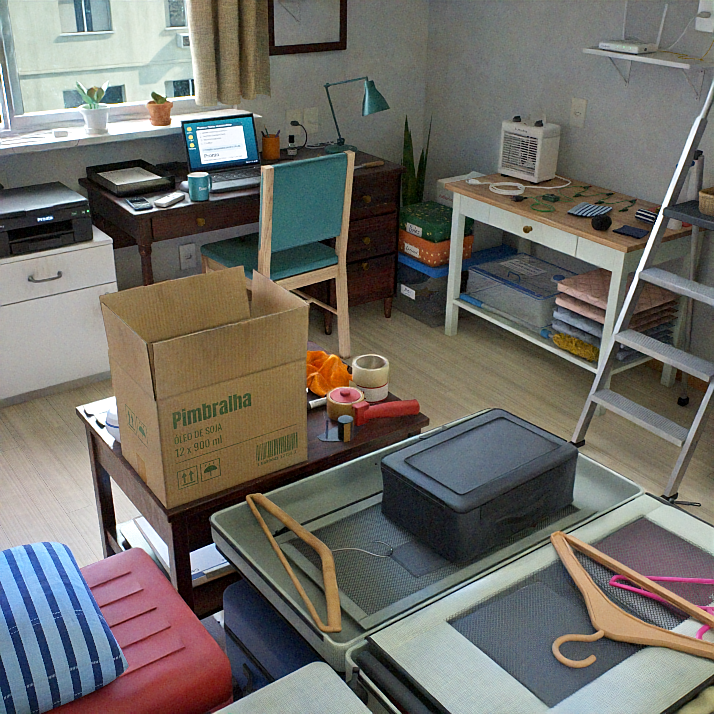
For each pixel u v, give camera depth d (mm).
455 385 3709
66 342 3488
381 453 1926
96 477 2240
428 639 1356
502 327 4241
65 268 3372
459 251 3961
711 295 2901
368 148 4581
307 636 1456
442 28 4432
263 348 1795
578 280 3626
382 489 1897
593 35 3705
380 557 1685
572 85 3860
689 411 3542
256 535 1752
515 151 3891
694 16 3230
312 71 4218
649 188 3668
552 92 3960
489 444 1770
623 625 1359
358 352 3975
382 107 3969
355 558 1683
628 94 3637
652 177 3643
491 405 3562
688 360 2964
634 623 1362
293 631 1506
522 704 1235
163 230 3418
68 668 1235
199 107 3999
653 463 3199
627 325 3177
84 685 1256
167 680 1337
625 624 1361
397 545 1682
